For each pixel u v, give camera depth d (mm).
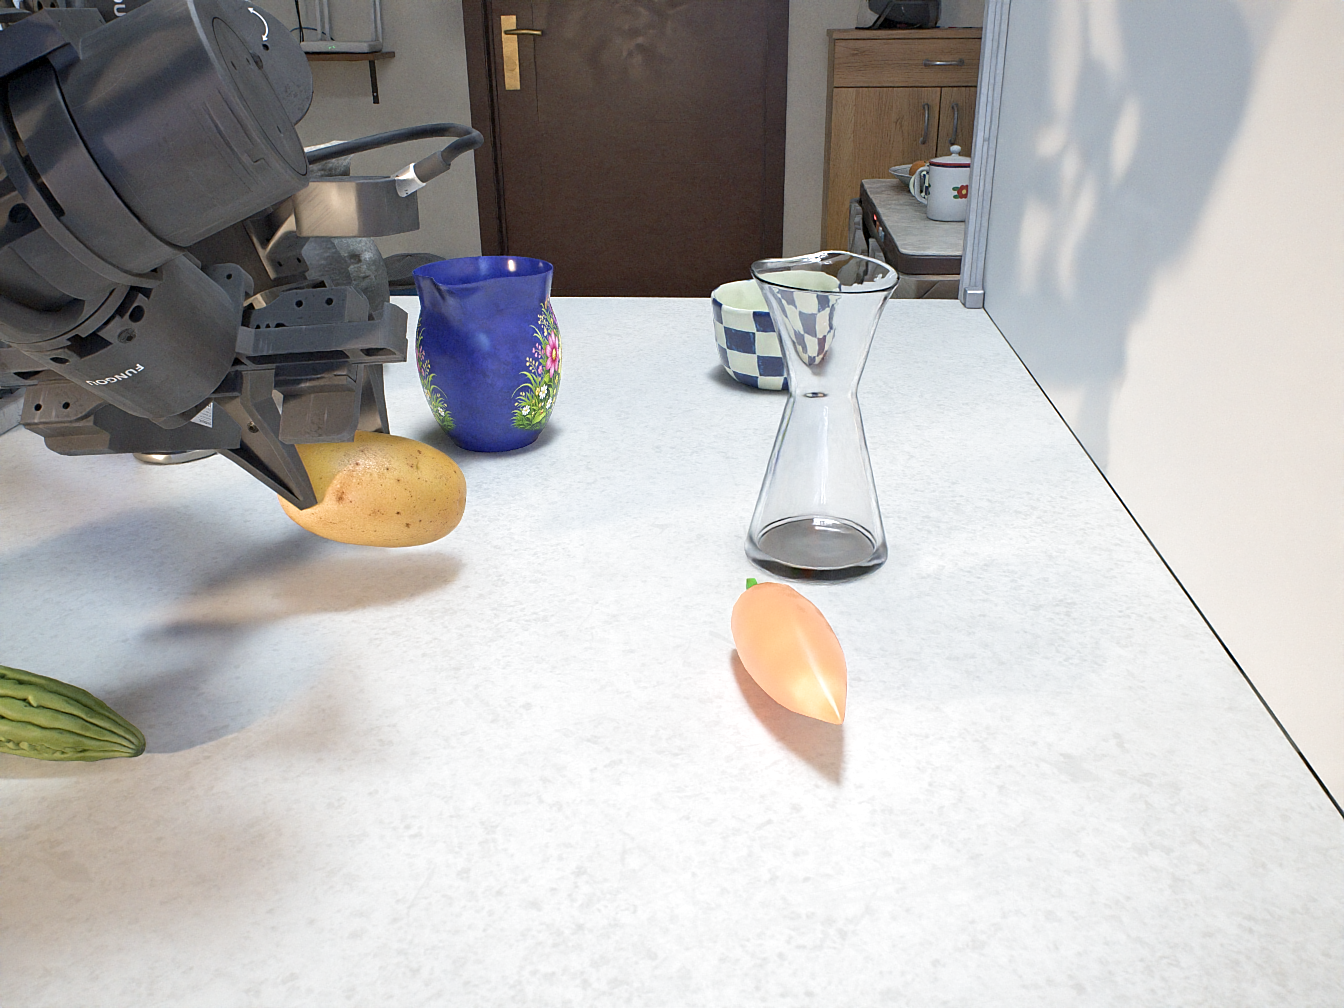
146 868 404
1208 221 562
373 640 549
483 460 765
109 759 463
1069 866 398
